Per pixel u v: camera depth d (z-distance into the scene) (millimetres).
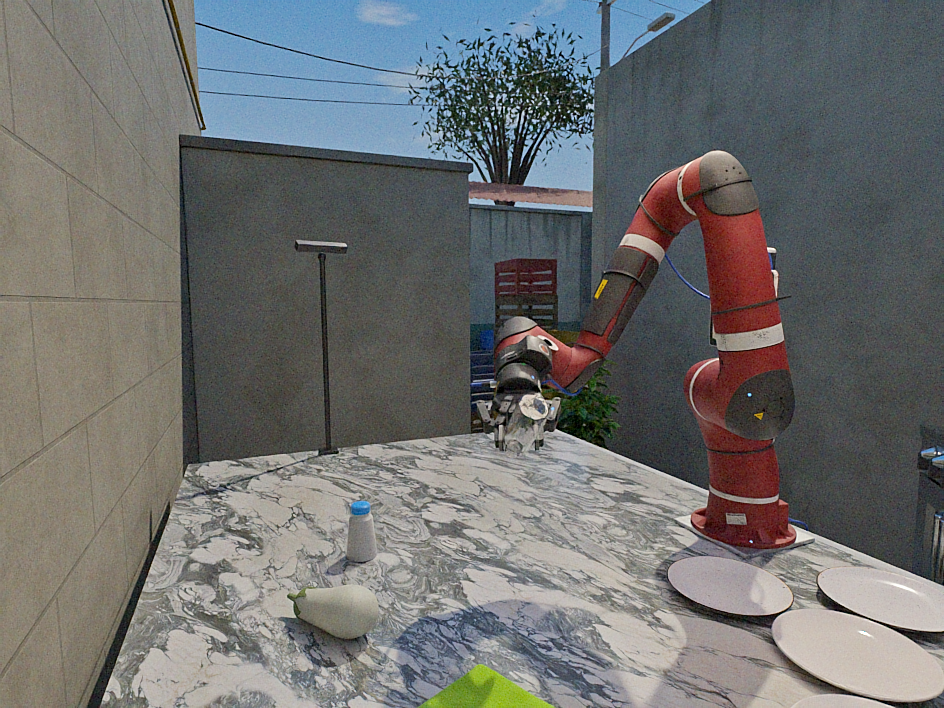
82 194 937
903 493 2657
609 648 796
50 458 735
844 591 933
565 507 1344
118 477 1085
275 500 1405
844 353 2892
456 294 2979
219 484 1533
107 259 1082
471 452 1843
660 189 1025
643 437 4428
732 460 1137
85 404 897
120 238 1201
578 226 10659
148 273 1514
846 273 2863
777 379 912
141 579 1244
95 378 961
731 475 1137
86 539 869
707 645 801
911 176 2564
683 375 3984
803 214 3069
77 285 886
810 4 2977
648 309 4303
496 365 948
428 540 1162
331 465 1706
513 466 1682
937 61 2448
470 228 9805
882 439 2735
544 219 10360
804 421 3120
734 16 3436
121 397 1141
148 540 1341
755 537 1119
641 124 4281
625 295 1036
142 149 1514
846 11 2803
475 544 1141
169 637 830
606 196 4738
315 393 2740
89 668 853
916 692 685
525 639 819
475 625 855
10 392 625
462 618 874
